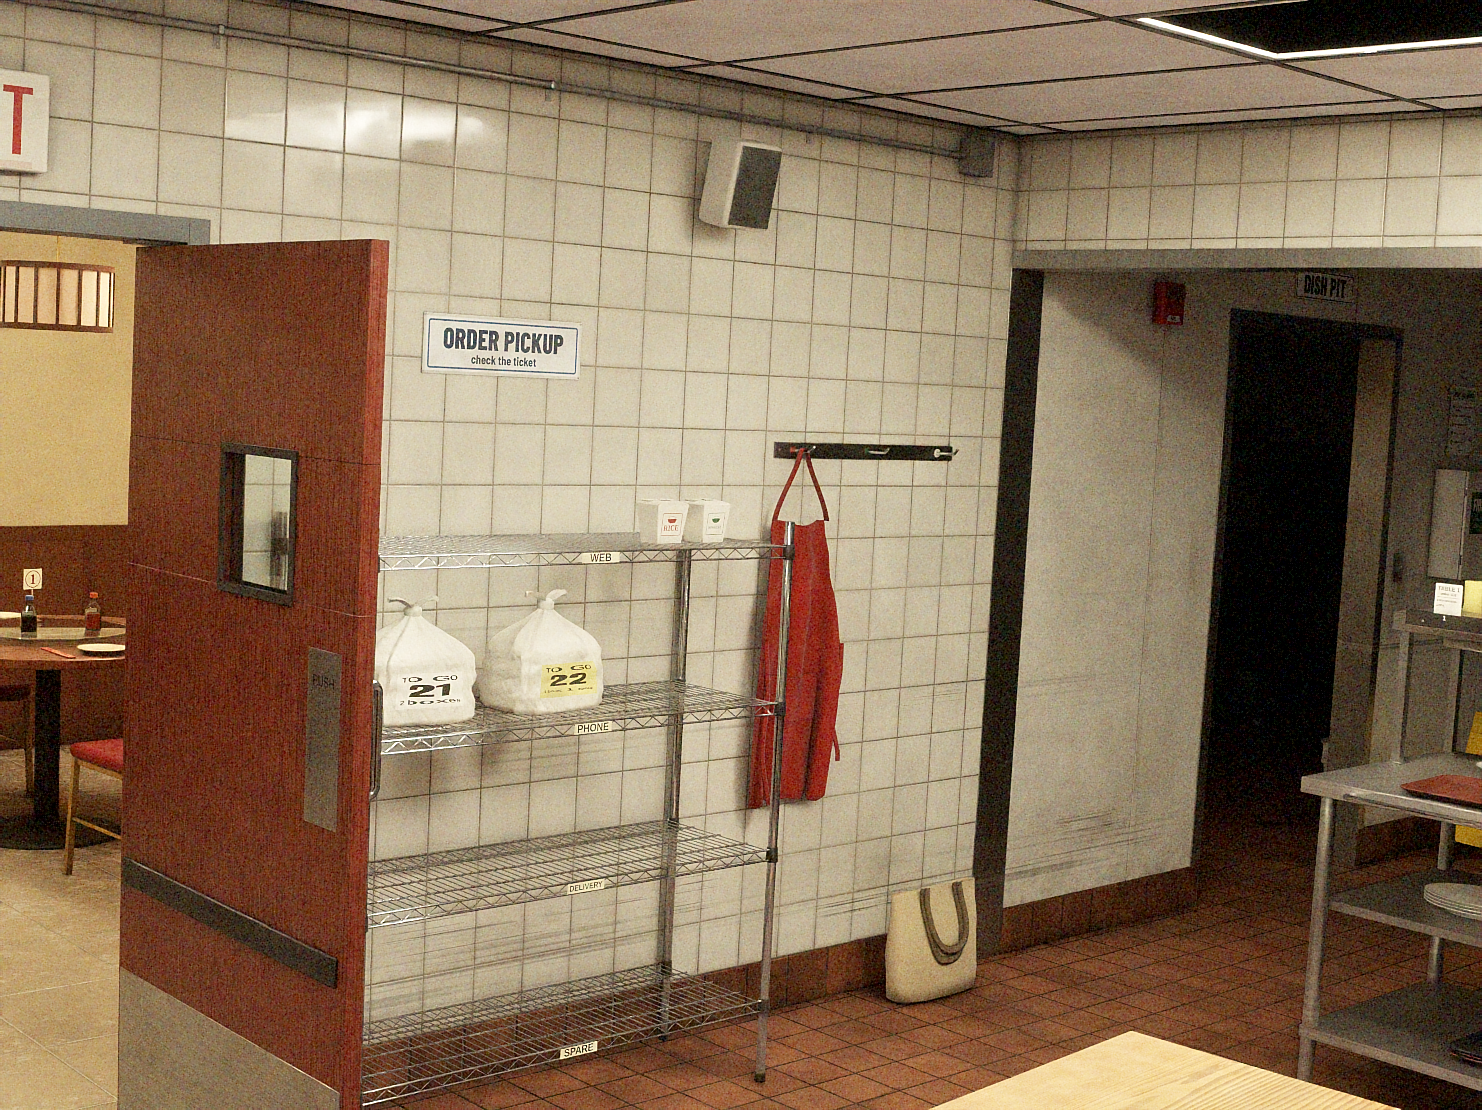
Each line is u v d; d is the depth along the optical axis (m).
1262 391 13.265
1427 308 7.895
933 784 6.144
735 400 5.427
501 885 5.053
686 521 5.001
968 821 6.276
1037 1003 5.942
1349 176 5.284
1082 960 6.420
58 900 6.458
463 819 4.952
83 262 8.817
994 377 6.145
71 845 6.767
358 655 3.694
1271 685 12.958
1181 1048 2.563
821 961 5.874
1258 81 4.818
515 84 4.834
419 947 4.900
